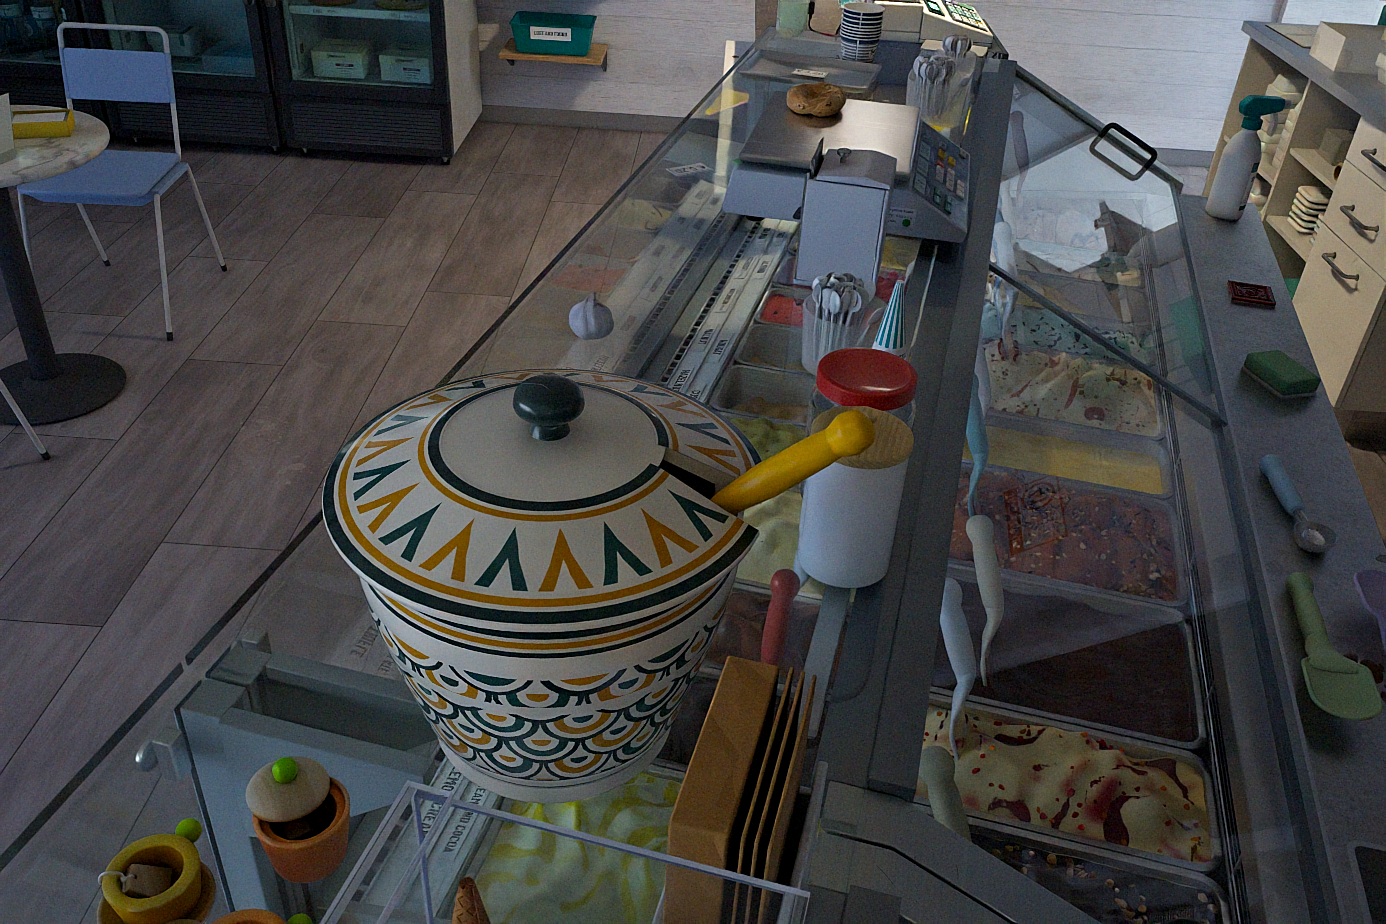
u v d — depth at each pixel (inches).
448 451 27.62
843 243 56.77
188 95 194.00
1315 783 45.88
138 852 27.32
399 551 25.74
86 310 150.62
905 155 63.82
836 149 58.42
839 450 26.45
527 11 209.45
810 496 37.92
